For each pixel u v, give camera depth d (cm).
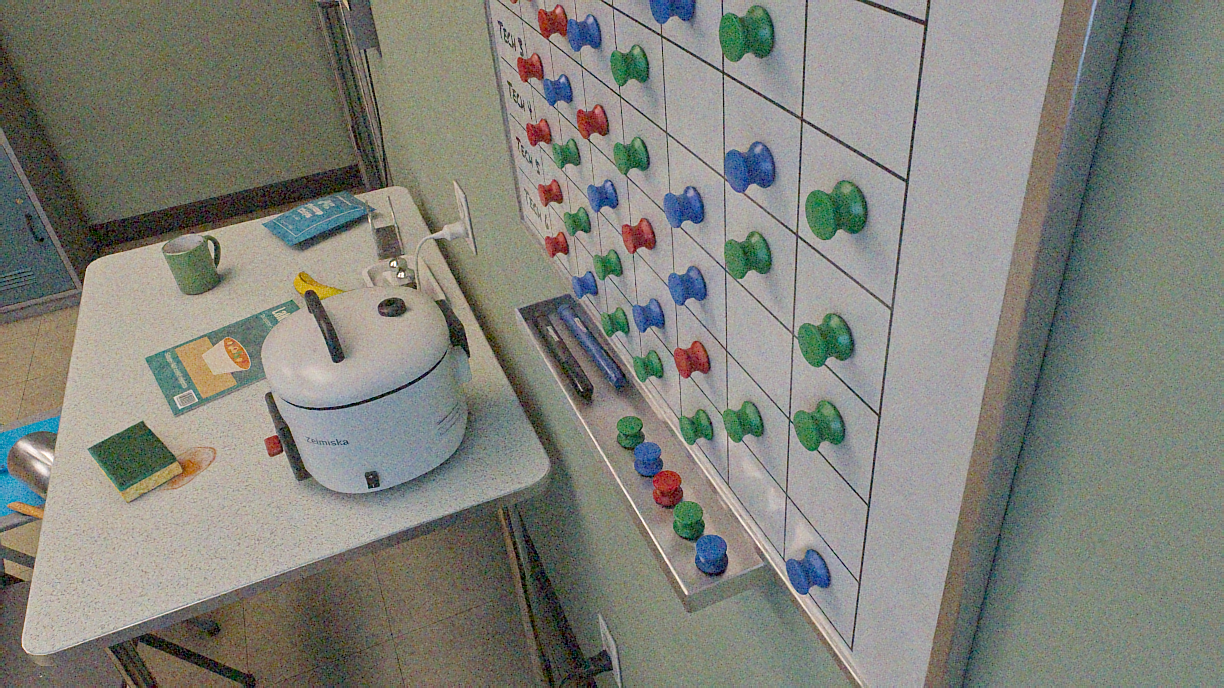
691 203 54.2
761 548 61.1
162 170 354.8
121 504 128.8
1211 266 25.2
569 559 155.8
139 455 132.4
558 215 88.0
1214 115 23.8
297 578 117.5
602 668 140.5
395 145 230.2
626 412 78.7
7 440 189.3
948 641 41.4
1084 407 31.3
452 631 194.6
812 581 52.6
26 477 167.1
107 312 173.5
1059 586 35.4
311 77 358.3
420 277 173.6
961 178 32.0
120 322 170.0
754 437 57.3
